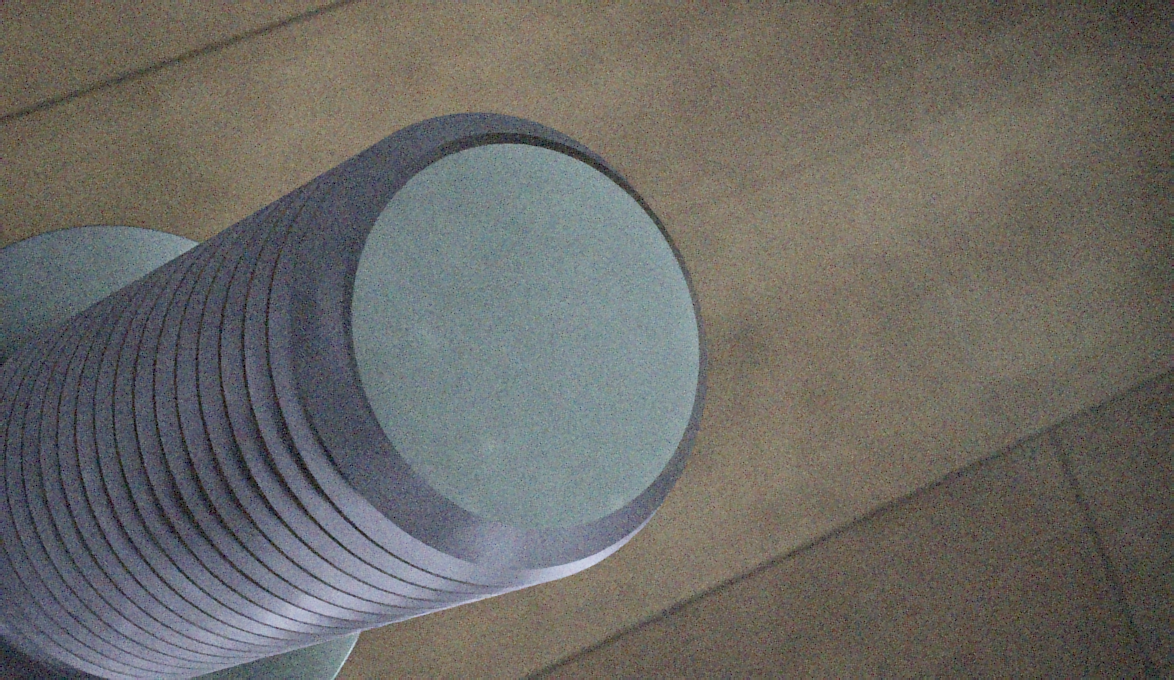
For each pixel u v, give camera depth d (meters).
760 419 0.217
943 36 0.230
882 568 0.219
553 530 0.134
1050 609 0.225
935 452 0.223
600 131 0.216
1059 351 0.229
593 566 0.210
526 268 0.136
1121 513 0.229
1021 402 0.227
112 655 0.166
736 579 0.214
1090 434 0.229
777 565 0.216
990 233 0.229
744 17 0.223
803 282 0.221
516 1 0.215
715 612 0.213
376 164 0.135
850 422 0.221
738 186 0.220
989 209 0.229
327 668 0.178
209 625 0.155
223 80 0.205
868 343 0.222
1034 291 0.229
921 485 0.222
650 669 0.210
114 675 0.171
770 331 0.219
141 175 0.201
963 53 0.231
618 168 0.216
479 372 0.134
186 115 0.203
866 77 0.227
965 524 0.223
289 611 0.148
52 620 0.165
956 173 0.228
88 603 0.161
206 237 0.202
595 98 0.217
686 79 0.220
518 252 0.136
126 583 0.156
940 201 0.227
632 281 0.138
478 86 0.213
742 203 0.220
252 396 0.136
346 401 0.132
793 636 0.215
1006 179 0.230
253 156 0.205
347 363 0.132
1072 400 0.229
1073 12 0.236
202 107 0.204
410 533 0.133
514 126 0.139
